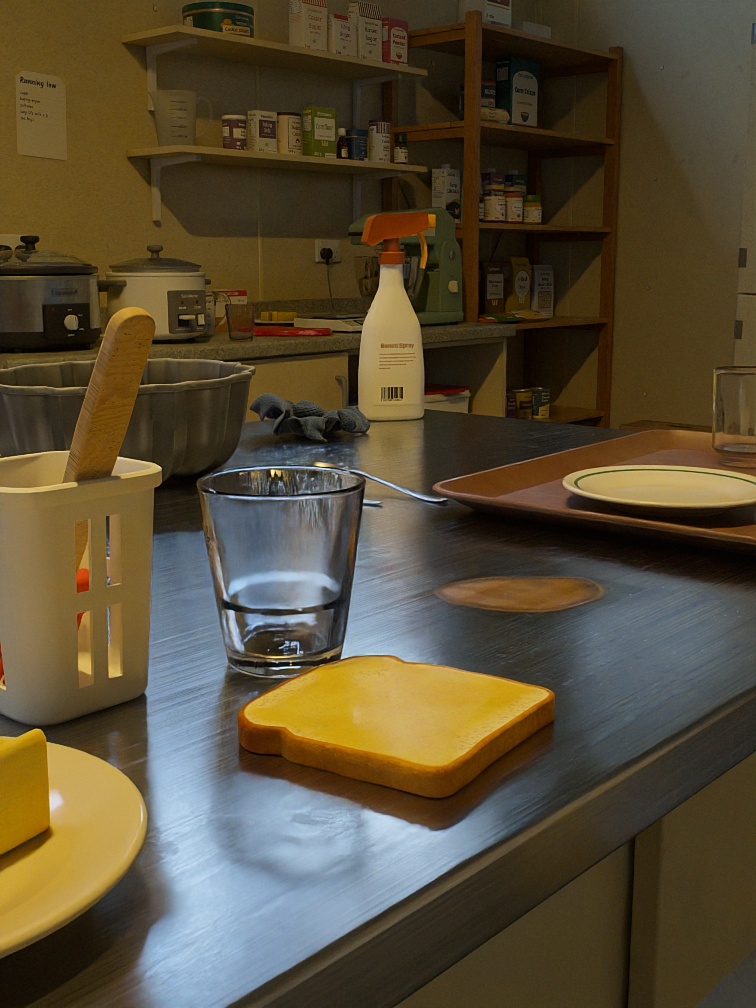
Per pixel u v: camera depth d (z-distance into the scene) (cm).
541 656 61.8
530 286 457.4
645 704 55.1
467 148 380.9
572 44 412.9
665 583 75.6
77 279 264.1
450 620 67.9
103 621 53.2
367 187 402.4
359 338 321.3
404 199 417.2
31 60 303.4
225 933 36.4
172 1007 32.8
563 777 47.4
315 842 42.1
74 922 37.1
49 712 52.2
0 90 298.1
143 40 318.7
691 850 61.7
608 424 464.1
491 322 402.4
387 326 149.3
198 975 34.3
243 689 57.1
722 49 414.2
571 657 61.6
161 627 66.7
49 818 41.3
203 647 63.3
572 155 454.6
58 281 260.2
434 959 39.6
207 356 282.4
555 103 461.6
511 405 422.1
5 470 56.8
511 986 53.7
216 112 350.1
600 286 454.3
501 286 438.0
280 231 375.2
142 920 37.2
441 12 418.9
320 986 35.3
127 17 323.0
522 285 447.5
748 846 67.5
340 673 55.8
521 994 54.4
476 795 45.8
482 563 80.6
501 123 396.0
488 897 41.6
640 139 440.0
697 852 62.3
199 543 86.4
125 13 322.4
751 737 57.4
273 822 43.6
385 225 147.9
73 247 319.8
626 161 445.2
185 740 51.1
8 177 302.9
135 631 54.7
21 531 49.9
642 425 436.0
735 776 64.8
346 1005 36.3
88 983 33.9
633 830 49.3
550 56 428.1
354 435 139.2
